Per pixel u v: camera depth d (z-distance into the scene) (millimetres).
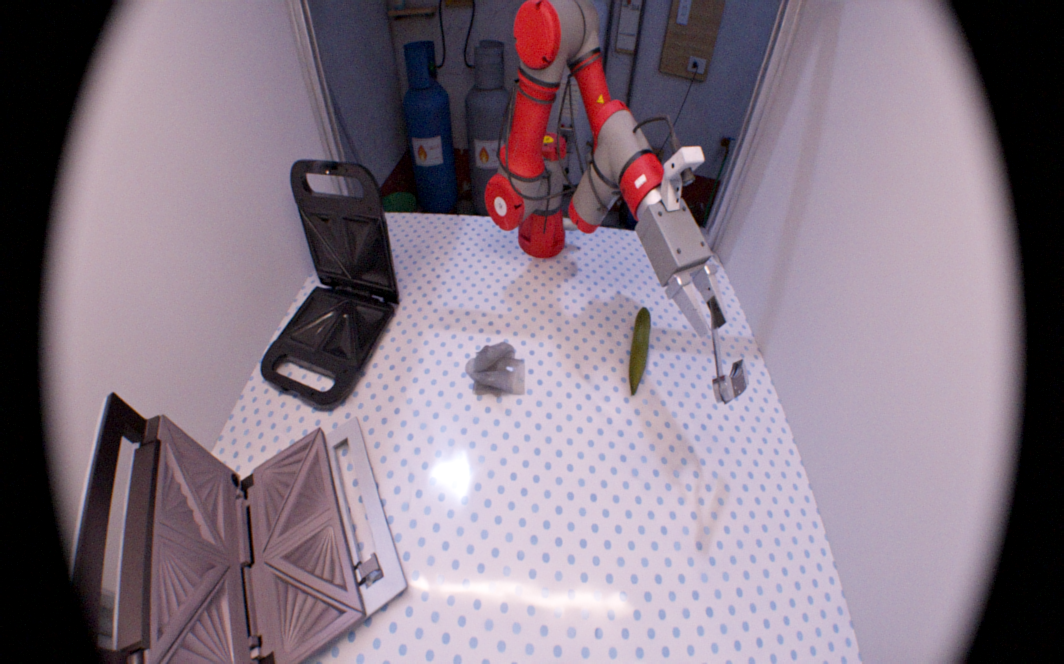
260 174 527
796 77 506
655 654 350
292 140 602
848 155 403
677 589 391
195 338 417
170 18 301
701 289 394
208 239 429
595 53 475
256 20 453
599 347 620
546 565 407
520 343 617
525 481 470
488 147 1831
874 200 362
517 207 584
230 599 285
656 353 618
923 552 266
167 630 193
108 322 279
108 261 274
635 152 403
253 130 495
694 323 367
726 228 778
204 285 429
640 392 566
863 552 351
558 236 764
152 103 303
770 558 408
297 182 530
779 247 578
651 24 1632
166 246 356
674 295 377
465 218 853
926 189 282
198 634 228
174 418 381
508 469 479
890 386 336
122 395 300
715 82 1768
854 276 401
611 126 423
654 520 443
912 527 285
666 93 1856
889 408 336
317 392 501
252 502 381
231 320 491
